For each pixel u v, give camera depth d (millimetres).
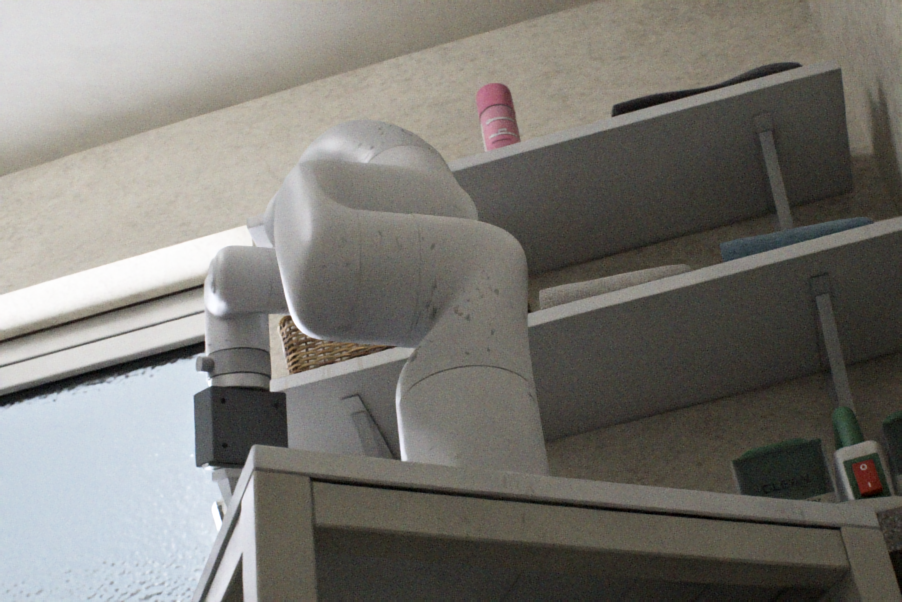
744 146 2051
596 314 1827
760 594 876
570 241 2170
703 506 798
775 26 2405
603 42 2496
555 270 2218
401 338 1030
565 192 2089
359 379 1880
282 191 1117
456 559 749
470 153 2421
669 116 1993
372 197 1104
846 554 813
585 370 1914
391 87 2576
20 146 2688
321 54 2598
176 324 2536
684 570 784
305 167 1104
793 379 1979
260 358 1675
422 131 2485
